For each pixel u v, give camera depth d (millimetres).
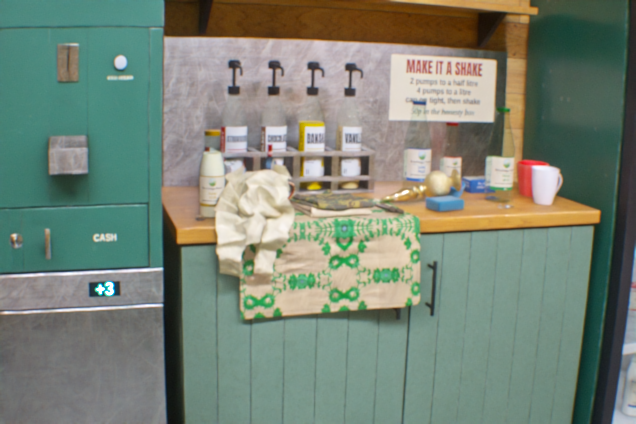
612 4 2206
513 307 2204
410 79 2554
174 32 2289
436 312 2115
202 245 1858
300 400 2022
